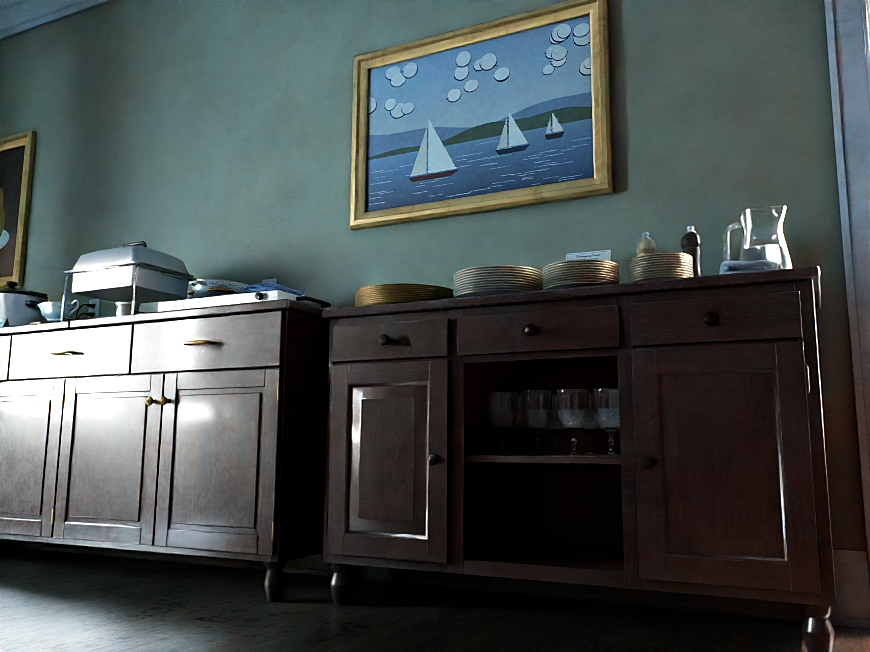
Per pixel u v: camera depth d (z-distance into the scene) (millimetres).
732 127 2342
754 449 1754
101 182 3605
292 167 3099
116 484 2538
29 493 2720
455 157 2758
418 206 2780
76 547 3310
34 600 2278
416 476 2129
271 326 2340
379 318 2277
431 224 2769
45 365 2777
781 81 2298
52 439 2704
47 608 2166
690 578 1774
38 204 3791
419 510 2113
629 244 2433
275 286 2625
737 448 1770
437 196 2768
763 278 1794
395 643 1794
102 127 3659
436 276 2729
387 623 1997
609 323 1945
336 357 2302
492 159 2690
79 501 2603
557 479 2397
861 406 2063
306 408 2405
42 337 2807
